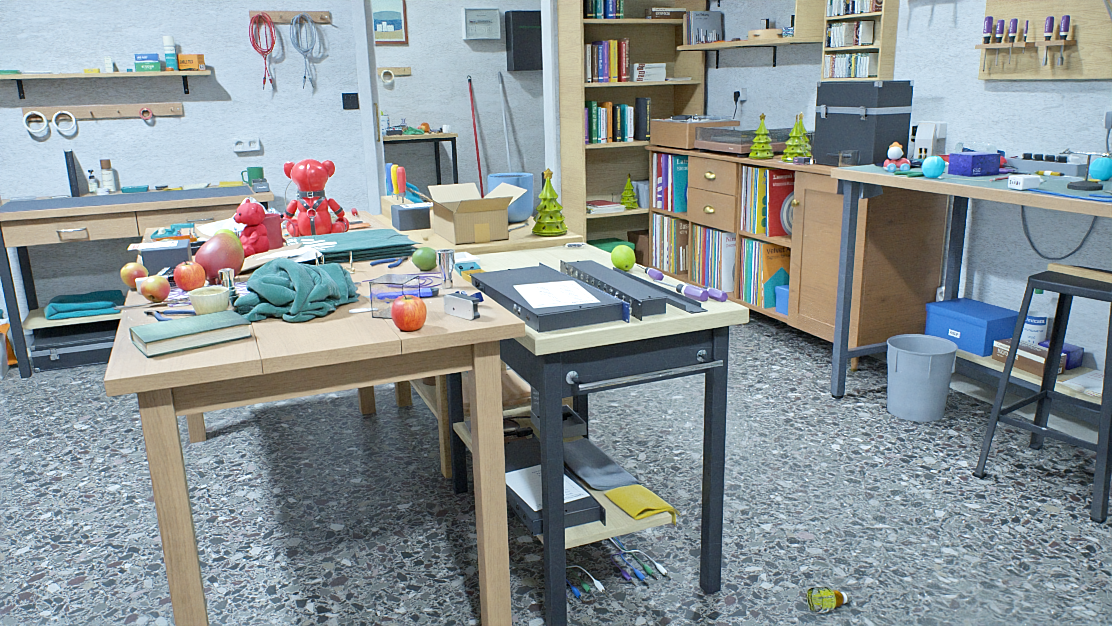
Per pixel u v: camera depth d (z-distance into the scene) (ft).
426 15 21.633
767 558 7.434
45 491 9.007
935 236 11.577
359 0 14.682
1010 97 10.524
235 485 9.033
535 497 6.679
